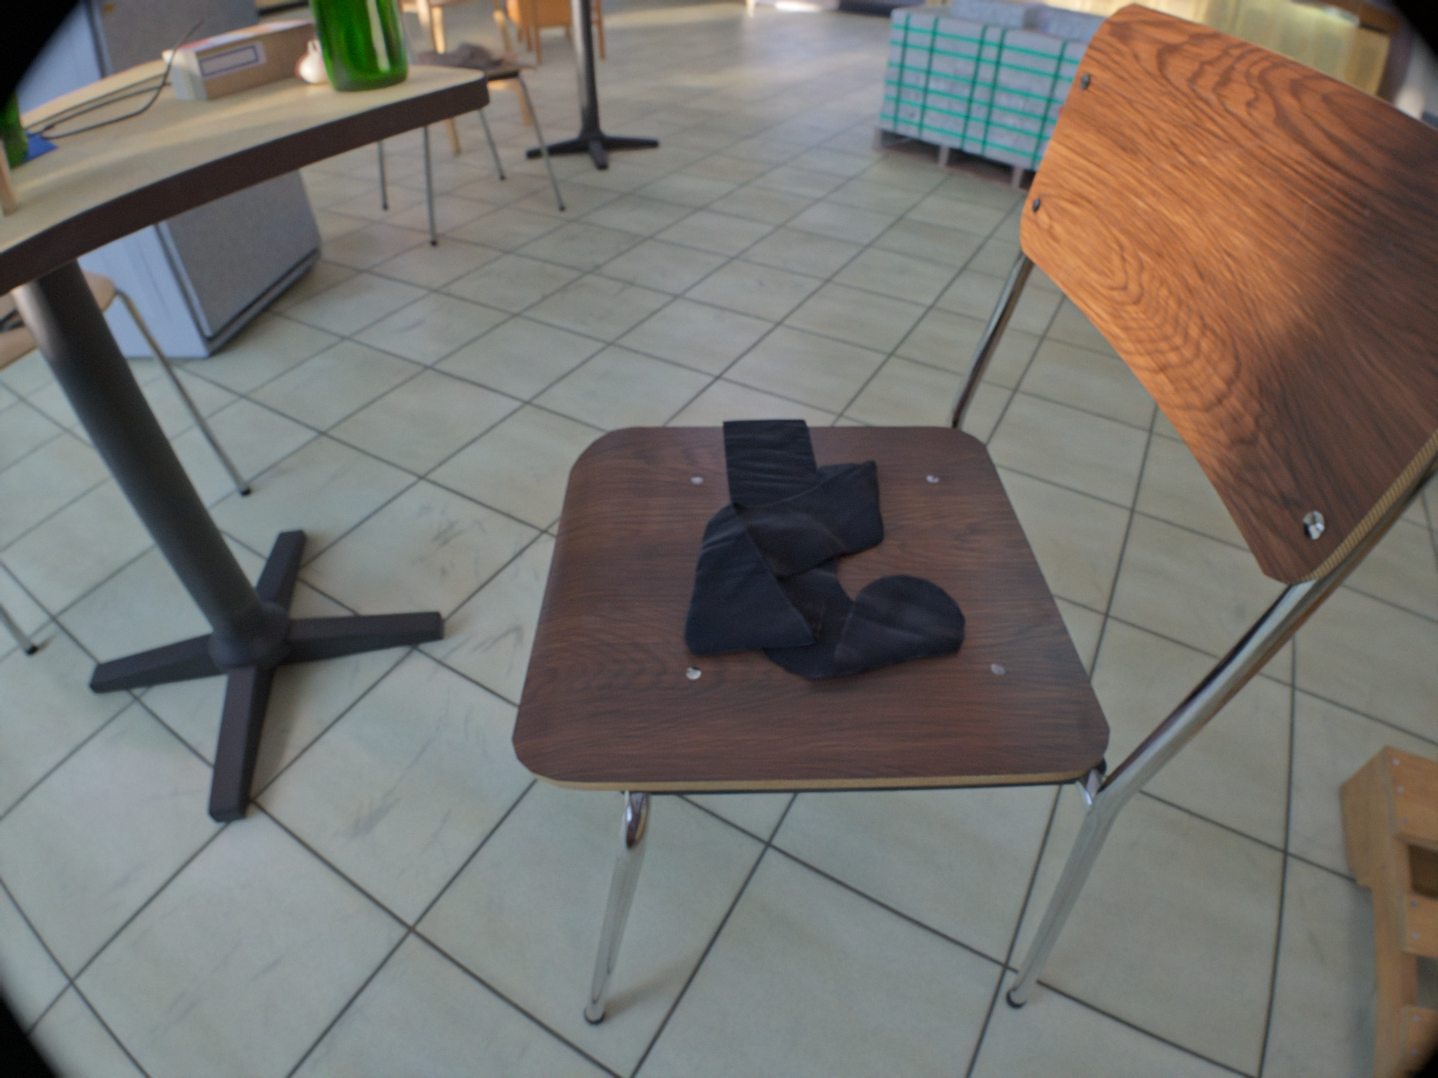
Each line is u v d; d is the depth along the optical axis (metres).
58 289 0.633
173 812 0.889
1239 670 0.360
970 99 2.586
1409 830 0.773
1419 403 0.264
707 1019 0.750
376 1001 0.747
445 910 0.823
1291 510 0.331
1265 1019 0.732
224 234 1.659
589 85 2.707
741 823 0.910
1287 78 0.352
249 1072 0.683
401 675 1.061
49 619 1.113
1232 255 0.395
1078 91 0.541
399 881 0.845
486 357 1.714
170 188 0.450
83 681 1.028
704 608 0.548
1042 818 0.918
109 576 1.188
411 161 2.864
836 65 4.381
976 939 0.811
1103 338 1.844
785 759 0.474
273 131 0.516
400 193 2.574
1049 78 2.358
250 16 1.607
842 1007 0.760
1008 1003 0.755
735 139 3.067
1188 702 0.390
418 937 0.800
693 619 0.542
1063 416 1.577
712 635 0.531
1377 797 0.840
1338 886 0.838
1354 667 1.090
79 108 0.697
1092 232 0.533
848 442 0.725
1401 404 0.274
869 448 0.719
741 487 0.669
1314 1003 0.739
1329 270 0.324
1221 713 1.031
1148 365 0.467
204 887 0.822
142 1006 0.715
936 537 0.630
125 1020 0.701
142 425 0.763
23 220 0.411
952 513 0.653
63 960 0.736
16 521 1.287
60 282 0.633
